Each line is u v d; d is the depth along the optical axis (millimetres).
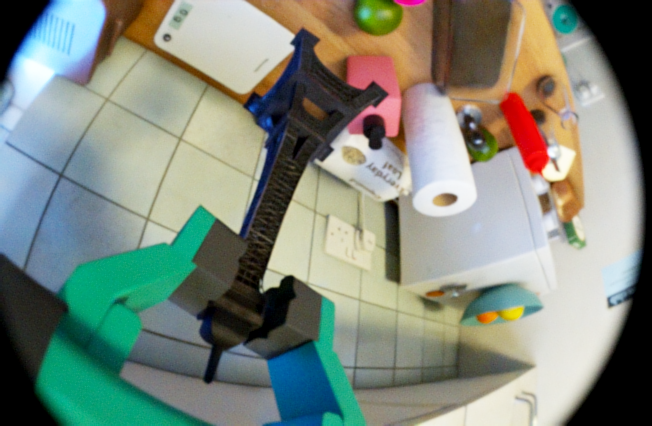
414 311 780
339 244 637
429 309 843
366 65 444
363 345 601
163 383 221
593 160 736
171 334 356
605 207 655
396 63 467
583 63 813
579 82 831
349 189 742
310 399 59
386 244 779
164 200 415
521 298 542
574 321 627
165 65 477
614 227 604
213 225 64
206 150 494
